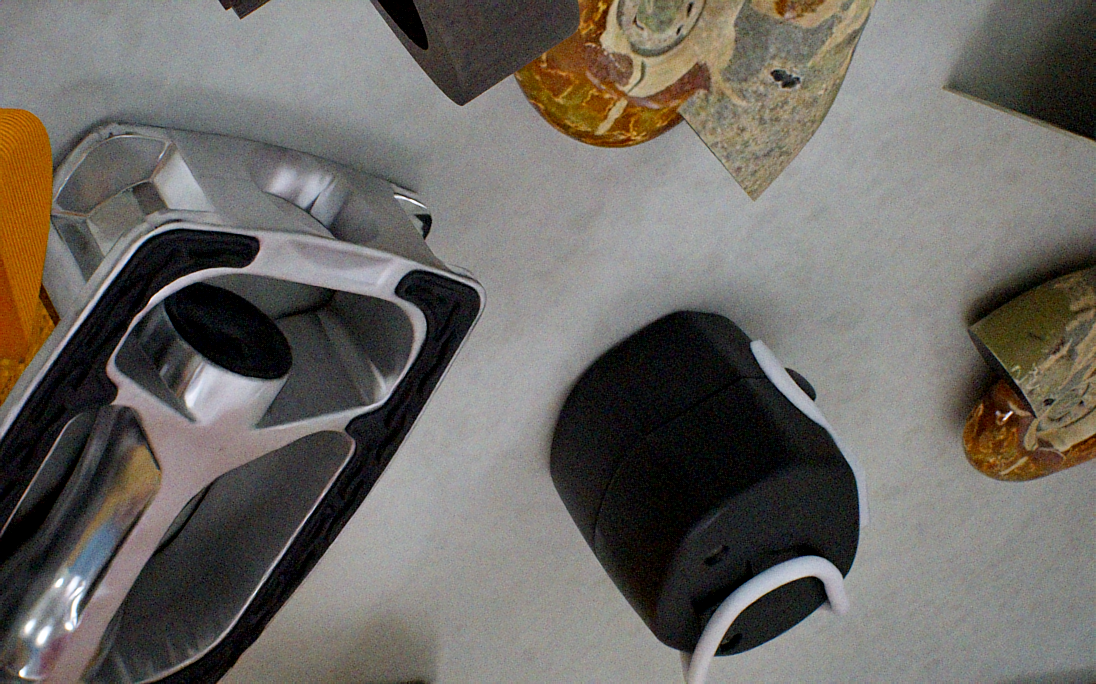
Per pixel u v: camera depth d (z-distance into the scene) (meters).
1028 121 0.343
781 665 0.487
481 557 0.388
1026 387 0.405
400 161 0.301
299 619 0.372
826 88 0.307
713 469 0.340
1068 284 0.408
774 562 0.359
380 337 0.302
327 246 0.271
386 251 0.278
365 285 0.281
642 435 0.348
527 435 0.367
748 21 0.295
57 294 0.264
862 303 0.392
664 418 0.348
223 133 0.280
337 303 0.311
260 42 0.272
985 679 0.557
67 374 0.262
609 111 0.293
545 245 0.332
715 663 0.469
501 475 0.372
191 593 0.328
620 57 0.289
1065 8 0.358
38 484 0.311
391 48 0.285
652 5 0.290
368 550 0.367
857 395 0.416
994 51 0.357
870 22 0.334
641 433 0.348
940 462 0.455
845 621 0.488
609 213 0.335
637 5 0.286
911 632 0.511
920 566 0.487
